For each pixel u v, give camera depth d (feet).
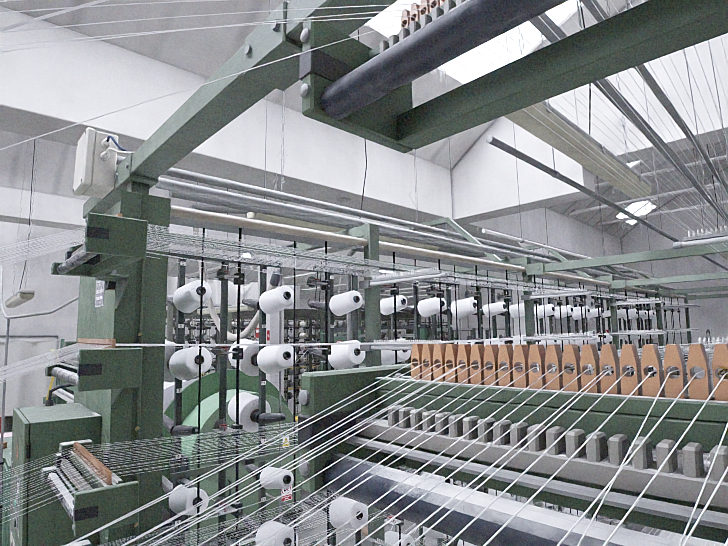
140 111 9.621
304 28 1.118
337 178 13.379
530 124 5.233
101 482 2.909
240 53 2.801
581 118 13.870
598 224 27.192
